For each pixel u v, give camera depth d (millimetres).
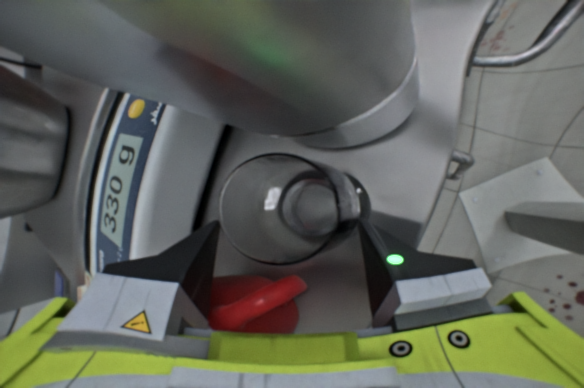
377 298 103
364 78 85
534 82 720
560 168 687
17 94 164
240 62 59
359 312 173
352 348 55
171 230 200
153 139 165
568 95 686
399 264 96
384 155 169
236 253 220
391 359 51
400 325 77
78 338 63
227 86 71
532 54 168
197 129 186
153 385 59
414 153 160
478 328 71
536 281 710
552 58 707
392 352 68
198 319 98
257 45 54
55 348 62
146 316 71
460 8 139
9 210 181
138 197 173
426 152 157
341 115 107
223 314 127
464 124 851
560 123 690
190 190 203
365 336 80
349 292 177
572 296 676
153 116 168
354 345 56
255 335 59
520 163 747
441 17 144
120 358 65
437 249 901
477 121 822
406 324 77
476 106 818
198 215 240
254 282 184
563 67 696
